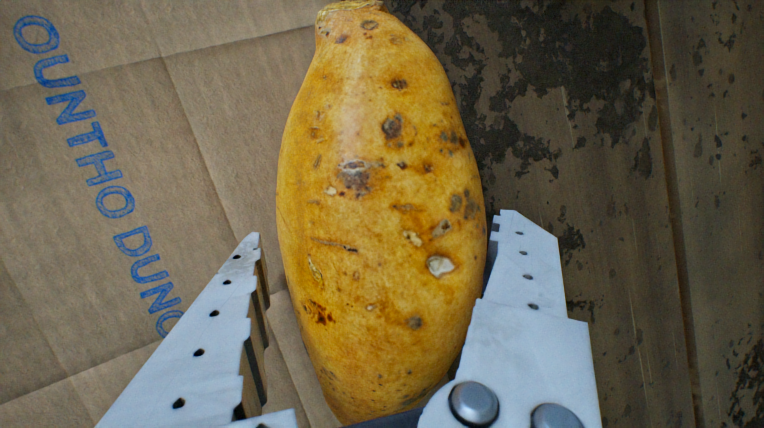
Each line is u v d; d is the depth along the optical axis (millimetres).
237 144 112
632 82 168
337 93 83
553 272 88
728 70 189
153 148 105
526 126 152
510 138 150
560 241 166
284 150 91
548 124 156
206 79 107
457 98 140
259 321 89
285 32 113
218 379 64
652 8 168
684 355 208
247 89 111
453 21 135
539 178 158
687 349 213
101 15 97
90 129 100
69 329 104
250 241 102
